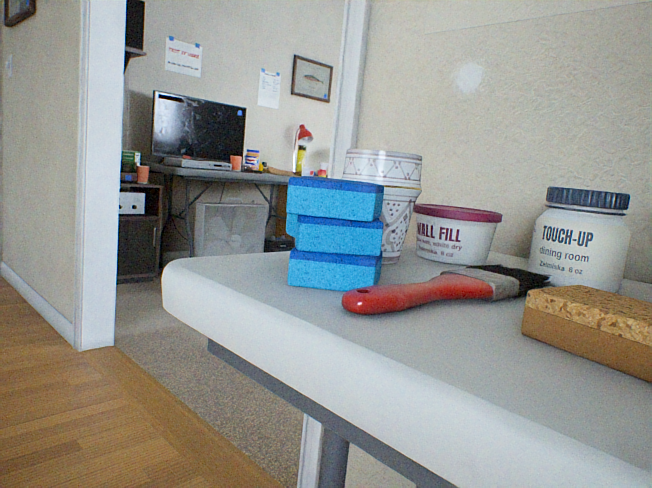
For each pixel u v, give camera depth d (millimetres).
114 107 1867
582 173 598
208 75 3626
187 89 3529
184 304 364
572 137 605
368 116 839
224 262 417
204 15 3522
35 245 2369
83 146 1820
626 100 562
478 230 511
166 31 3349
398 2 787
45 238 2245
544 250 455
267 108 4051
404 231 483
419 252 548
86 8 1750
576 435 181
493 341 280
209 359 1995
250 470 1300
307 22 4186
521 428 186
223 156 3571
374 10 822
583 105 595
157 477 1244
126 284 2963
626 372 247
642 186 554
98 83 1812
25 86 2403
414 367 230
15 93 2546
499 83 670
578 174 602
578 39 597
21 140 2492
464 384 216
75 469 1242
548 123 625
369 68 834
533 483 180
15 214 2632
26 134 2419
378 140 825
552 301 280
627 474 161
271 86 4039
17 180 2577
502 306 363
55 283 2158
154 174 3467
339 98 878
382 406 230
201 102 3374
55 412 1493
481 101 690
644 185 552
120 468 1264
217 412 1588
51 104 2113
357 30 829
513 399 206
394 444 227
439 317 317
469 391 210
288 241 3675
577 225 433
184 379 1796
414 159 462
